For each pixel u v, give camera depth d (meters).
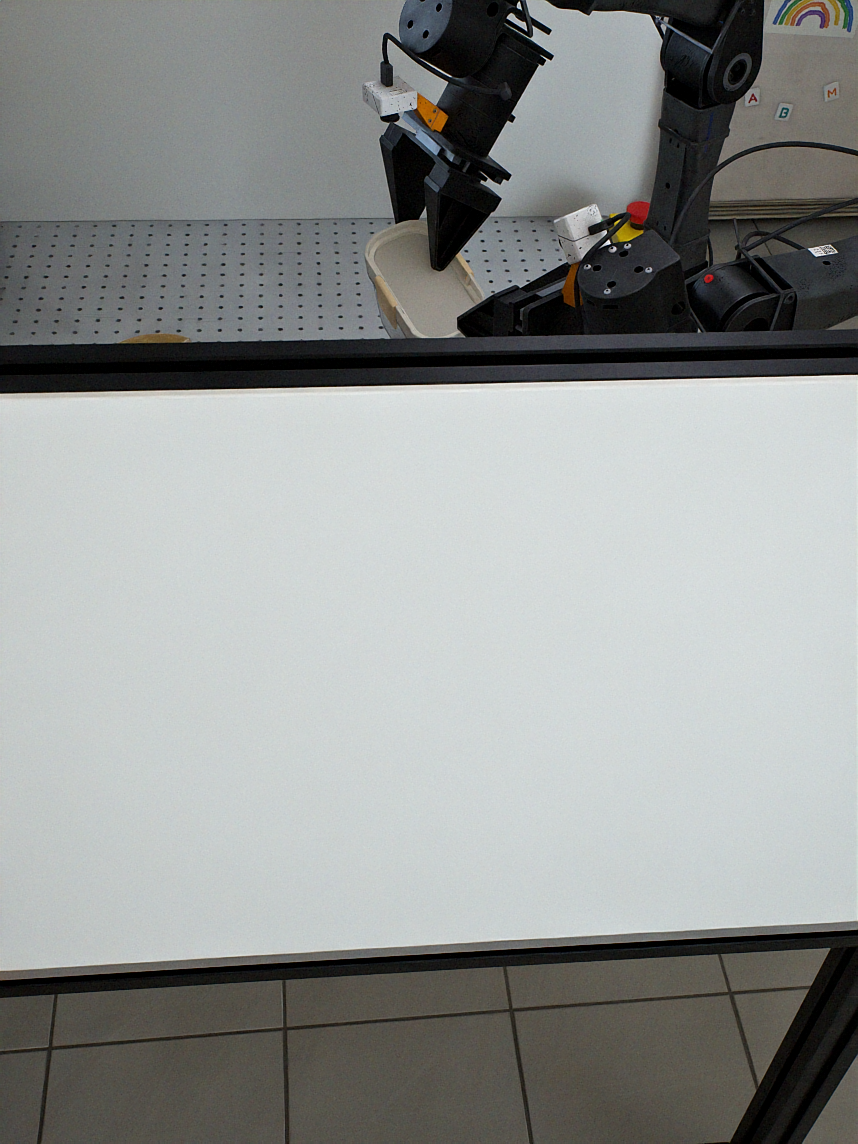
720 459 0.666
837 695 0.820
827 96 3.178
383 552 0.694
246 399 0.613
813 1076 1.303
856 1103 1.813
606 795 0.881
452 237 1.169
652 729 0.830
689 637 0.767
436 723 0.807
